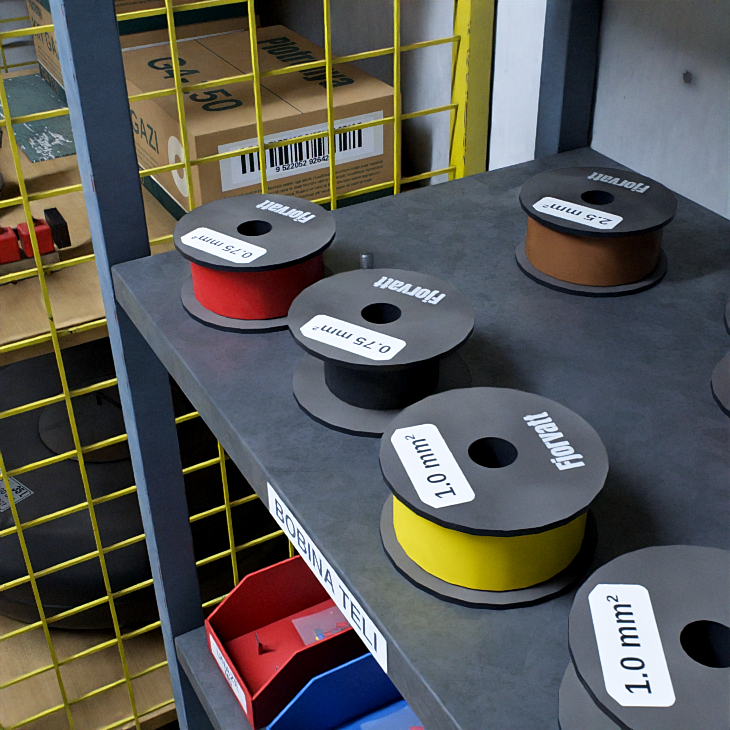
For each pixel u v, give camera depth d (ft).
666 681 1.283
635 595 1.401
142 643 4.651
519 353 2.192
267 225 2.355
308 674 2.973
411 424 1.722
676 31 2.710
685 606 1.385
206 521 4.535
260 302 2.263
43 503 4.543
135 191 2.482
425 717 1.523
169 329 2.288
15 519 3.428
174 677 3.446
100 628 4.547
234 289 2.251
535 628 1.571
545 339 2.236
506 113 3.471
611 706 1.255
